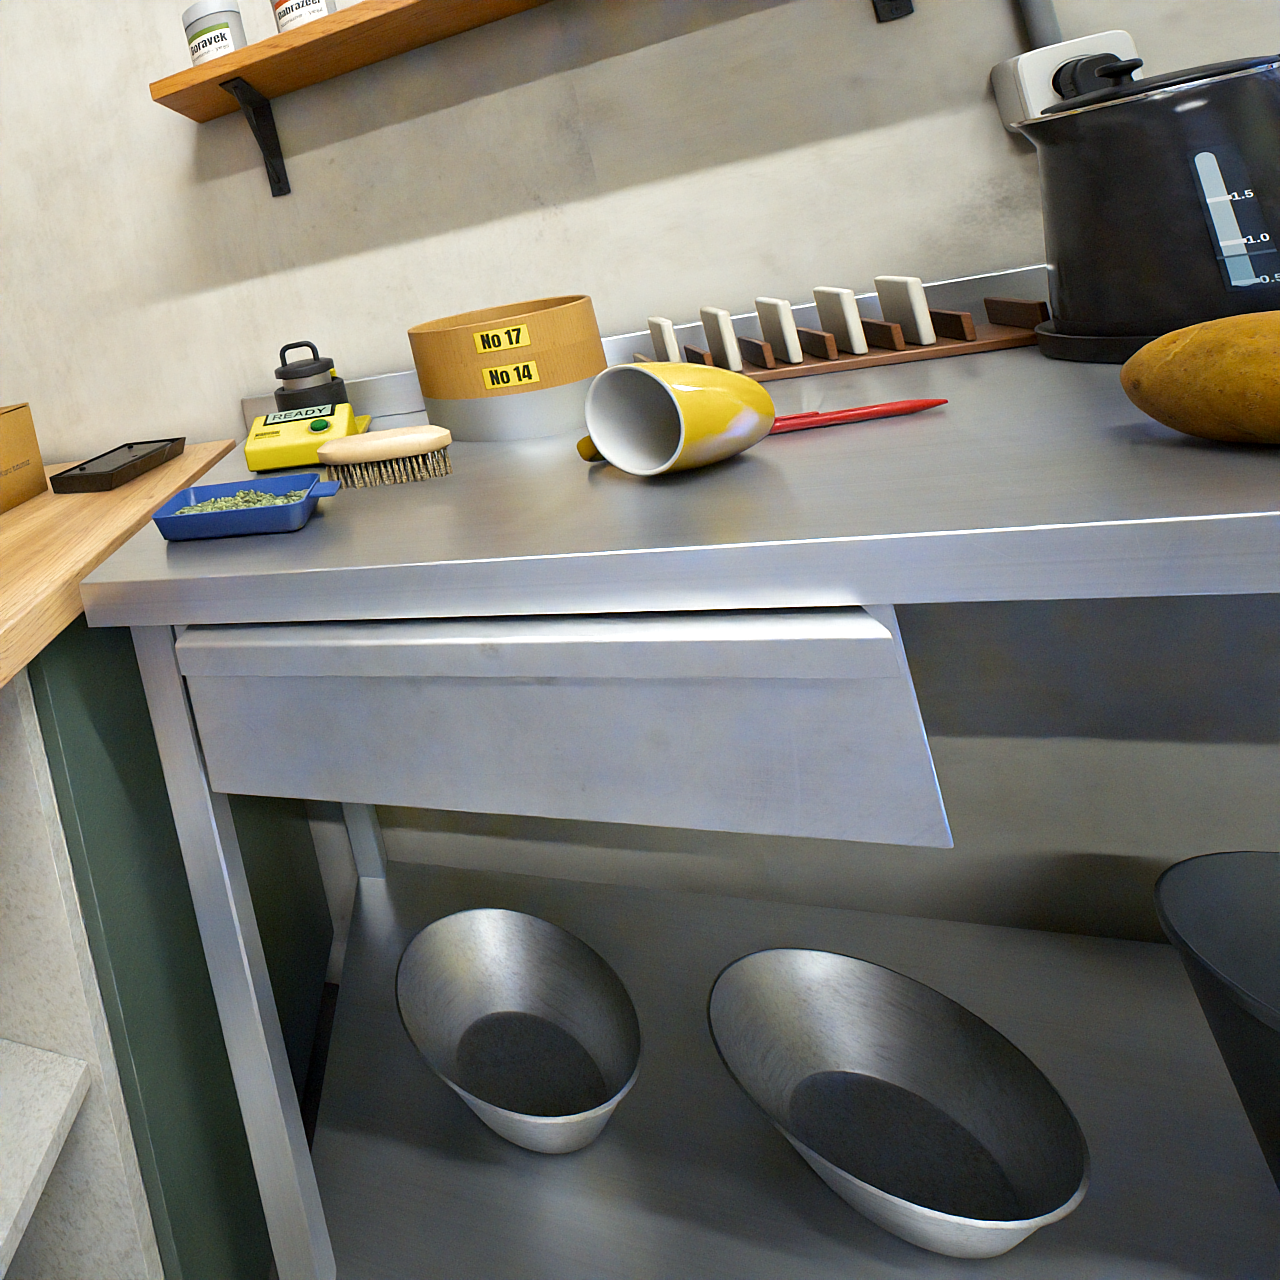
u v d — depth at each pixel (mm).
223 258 1167
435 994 841
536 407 768
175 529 692
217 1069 767
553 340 766
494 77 987
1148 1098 649
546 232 975
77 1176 658
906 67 815
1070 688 799
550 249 975
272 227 1130
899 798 430
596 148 944
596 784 496
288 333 1132
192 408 1209
